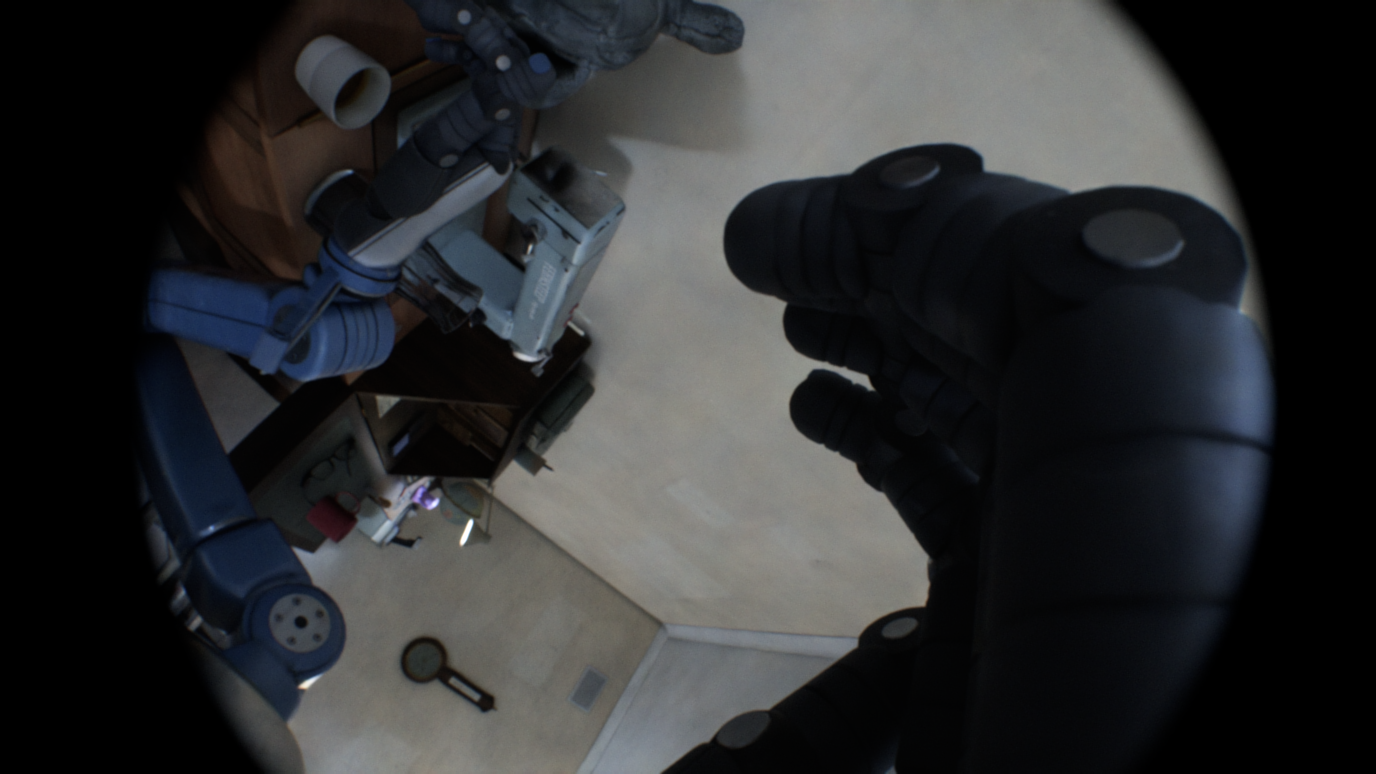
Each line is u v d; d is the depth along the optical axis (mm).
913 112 561
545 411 1215
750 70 618
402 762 2439
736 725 107
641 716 2840
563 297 702
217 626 469
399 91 499
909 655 114
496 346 1129
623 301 1088
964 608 99
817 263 68
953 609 100
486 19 290
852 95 581
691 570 2215
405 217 339
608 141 805
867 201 59
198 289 400
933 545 116
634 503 1961
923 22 489
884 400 134
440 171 318
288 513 1049
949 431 104
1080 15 406
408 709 2549
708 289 937
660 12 410
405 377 1015
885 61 536
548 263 653
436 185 325
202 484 482
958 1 458
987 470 99
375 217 338
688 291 967
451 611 2828
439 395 1036
